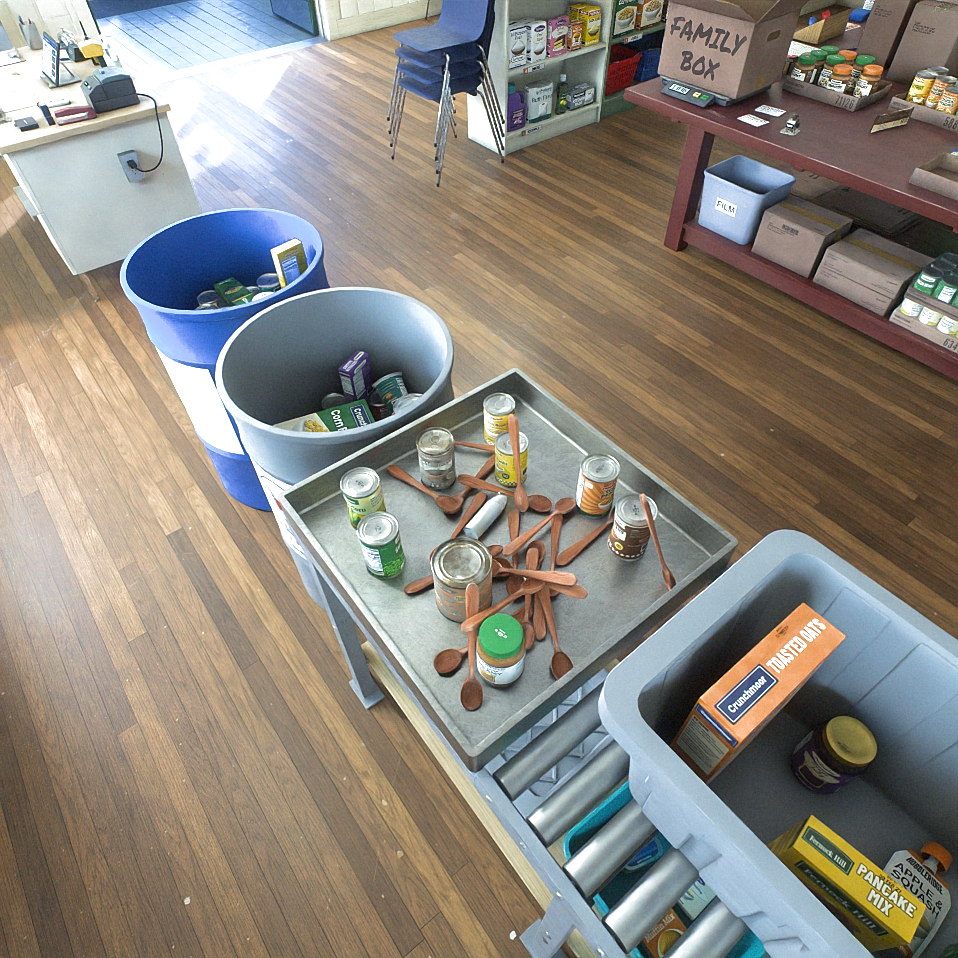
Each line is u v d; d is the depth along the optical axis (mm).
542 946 1290
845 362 2746
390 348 1826
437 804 1656
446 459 1258
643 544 1167
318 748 1753
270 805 1663
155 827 1635
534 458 1372
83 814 1659
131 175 2891
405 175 3983
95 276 3314
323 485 1285
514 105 3973
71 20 4617
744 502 2269
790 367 2733
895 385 2646
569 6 4174
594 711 1002
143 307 1681
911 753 842
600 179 3891
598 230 3502
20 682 1895
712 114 2569
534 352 2835
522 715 949
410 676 992
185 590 2086
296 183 3945
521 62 3823
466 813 1640
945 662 749
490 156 4132
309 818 1641
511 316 3011
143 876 1565
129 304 3144
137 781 1708
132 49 5704
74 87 2983
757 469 2367
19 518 2294
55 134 2648
